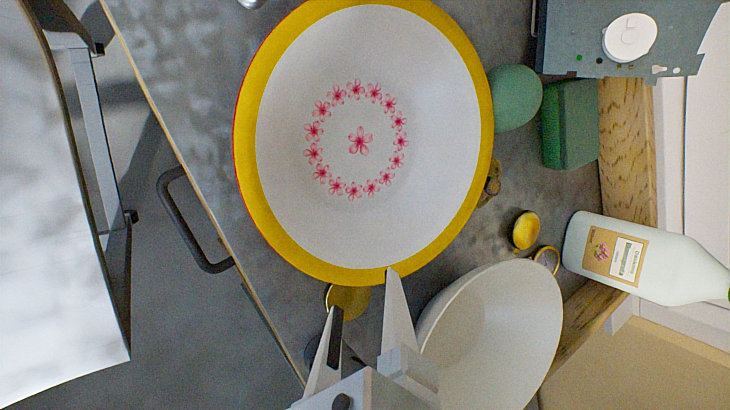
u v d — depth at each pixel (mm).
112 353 410
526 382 431
